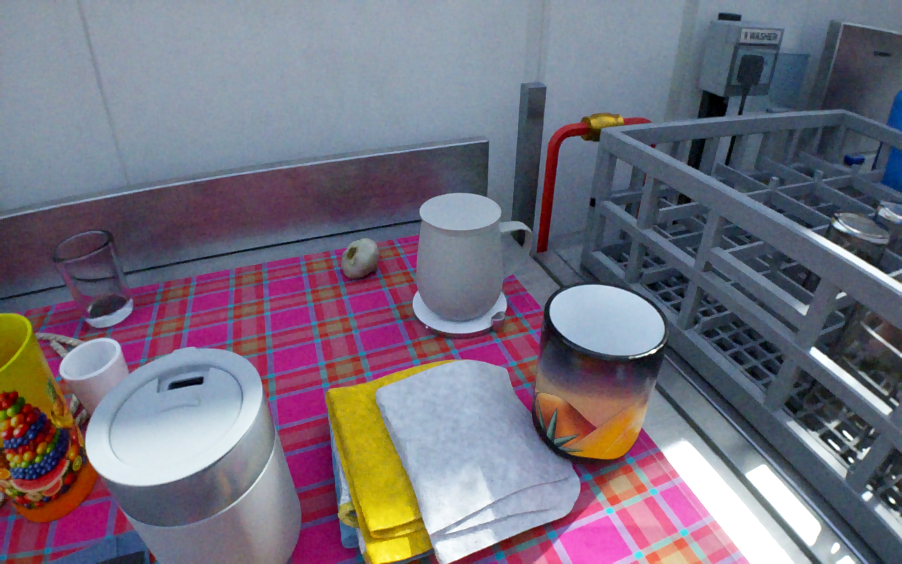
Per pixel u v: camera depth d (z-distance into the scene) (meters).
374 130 0.689
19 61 0.487
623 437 0.318
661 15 0.755
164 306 0.508
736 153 0.663
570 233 0.917
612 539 0.299
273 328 0.478
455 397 0.347
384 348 0.452
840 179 0.620
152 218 0.545
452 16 0.645
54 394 0.289
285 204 0.595
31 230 0.498
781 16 0.831
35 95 0.512
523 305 0.507
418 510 0.287
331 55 0.622
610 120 0.679
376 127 0.687
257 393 0.241
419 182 0.643
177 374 0.262
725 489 0.326
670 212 0.529
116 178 0.597
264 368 0.431
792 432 0.390
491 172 0.791
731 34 0.704
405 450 0.307
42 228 0.502
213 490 0.213
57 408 0.290
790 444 0.393
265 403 0.247
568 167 0.841
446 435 0.320
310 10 0.586
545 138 0.796
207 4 0.541
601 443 0.318
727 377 0.454
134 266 0.564
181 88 0.576
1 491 0.275
